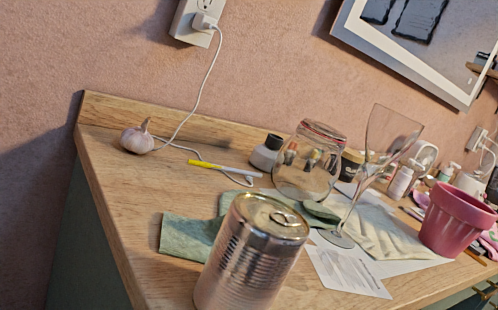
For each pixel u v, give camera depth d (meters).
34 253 0.683
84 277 0.496
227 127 0.779
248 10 0.691
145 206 0.448
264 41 0.744
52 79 0.559
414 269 0.585
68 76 0.571
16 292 0.699
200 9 0.609
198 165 0.637
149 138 0.577
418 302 0.501
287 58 0.797
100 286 0.435
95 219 0.479
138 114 0.655
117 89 0.627
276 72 0.799
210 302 0.306
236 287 0.292
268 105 0.832
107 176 0.478
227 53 0.712
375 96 1.031
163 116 0.685
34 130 0.580
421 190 1.234
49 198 0.650
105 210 0.418
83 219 0.529
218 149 0.771
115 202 0.428
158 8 0.598
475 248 0.799
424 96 1.178
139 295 0.317
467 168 1.712
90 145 0.543
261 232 0.278
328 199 0.742
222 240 0.301
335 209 0.696
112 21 0.568
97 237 0.464
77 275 0.528
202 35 0.627
